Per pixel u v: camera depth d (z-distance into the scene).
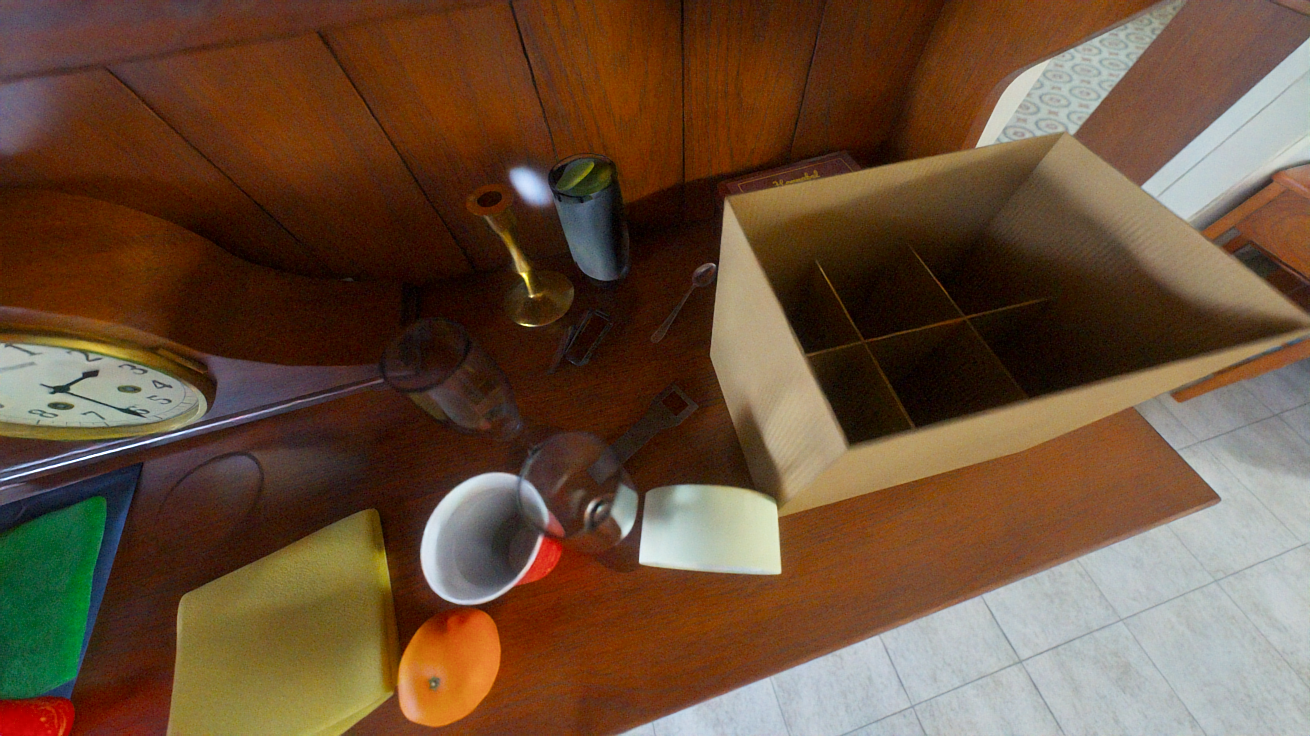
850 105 0.486
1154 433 0.394
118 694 0.318
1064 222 0.309
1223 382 1.219
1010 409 0.191
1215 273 0.237
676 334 0.472
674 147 0.464
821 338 0.369
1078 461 0.383
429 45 0.327
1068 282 0.315
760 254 0.329
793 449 0.252
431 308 0.505
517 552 0.359
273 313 0.397
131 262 0.322
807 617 0.328
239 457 0.414
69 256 0.298
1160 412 1.322
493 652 0.299
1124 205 0.271
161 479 0.405
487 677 0.291
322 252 0.447
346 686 0.306
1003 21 0.372
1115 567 1.104
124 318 0.303
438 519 0.278
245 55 0.301
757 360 0.284
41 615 0.340
